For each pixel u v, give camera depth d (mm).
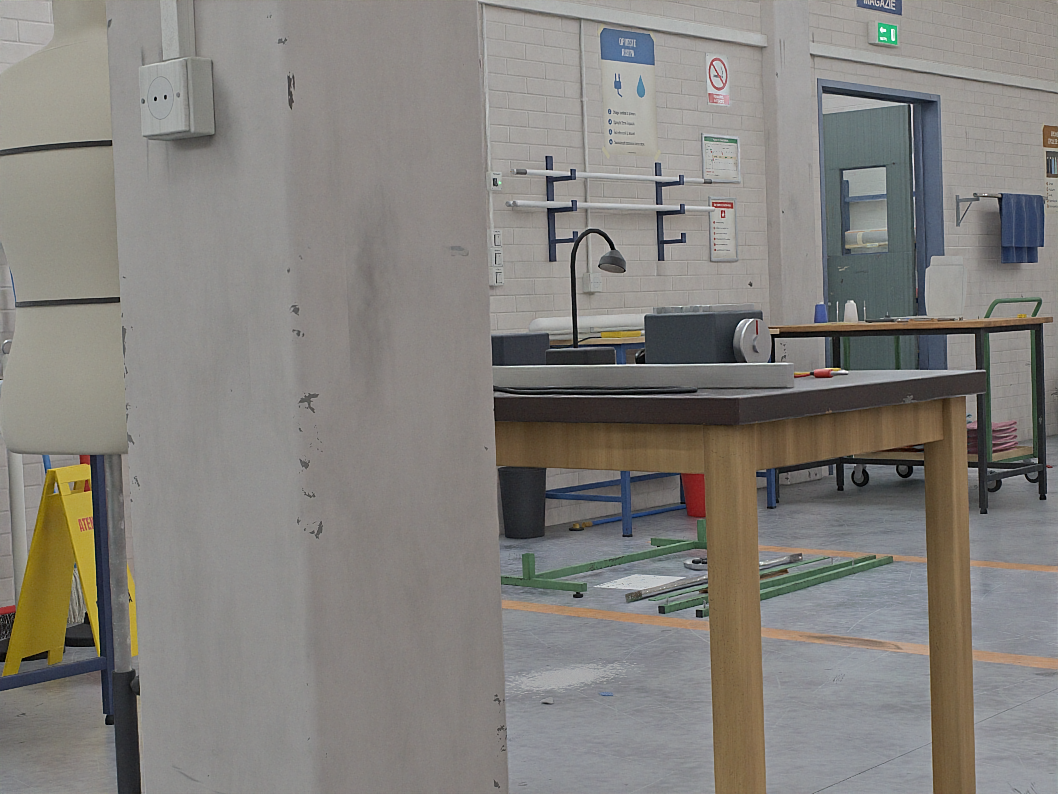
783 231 9319
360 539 2105
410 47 2164
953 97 10912
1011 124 11508
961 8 10984
